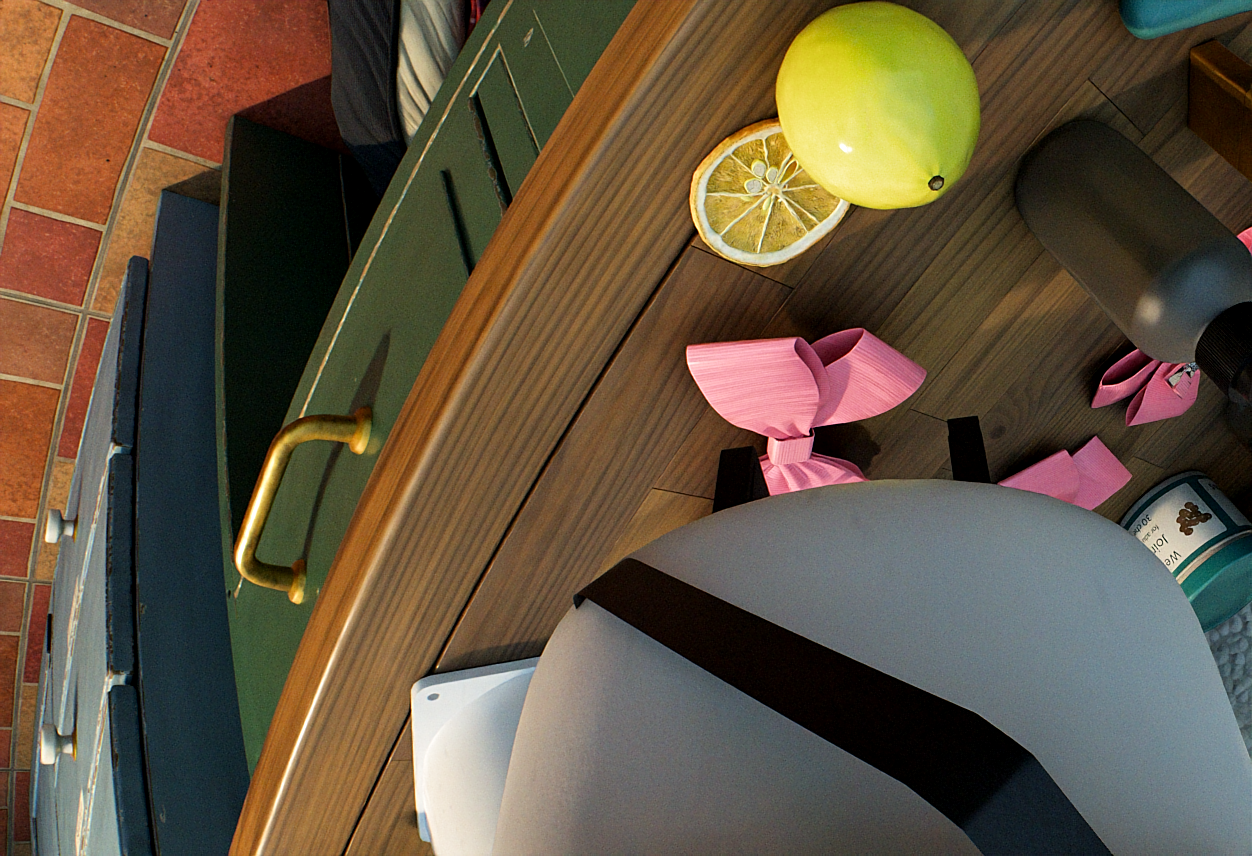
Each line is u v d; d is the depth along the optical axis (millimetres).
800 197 283
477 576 315
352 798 351
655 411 314
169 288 681
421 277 345
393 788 364
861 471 407
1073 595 84
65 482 848
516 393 273
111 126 661
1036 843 51
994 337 394
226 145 724
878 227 314
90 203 691
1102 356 450
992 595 81
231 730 512
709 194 262
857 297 332
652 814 64
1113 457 509
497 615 335
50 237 678
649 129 238
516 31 341
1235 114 329
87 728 527
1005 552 85
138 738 458
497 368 262
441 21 703
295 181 762
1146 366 445
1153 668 83
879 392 338
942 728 53
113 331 668
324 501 378
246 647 434
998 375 414
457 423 266
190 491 591
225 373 567
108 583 498
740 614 69
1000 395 426
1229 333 289
